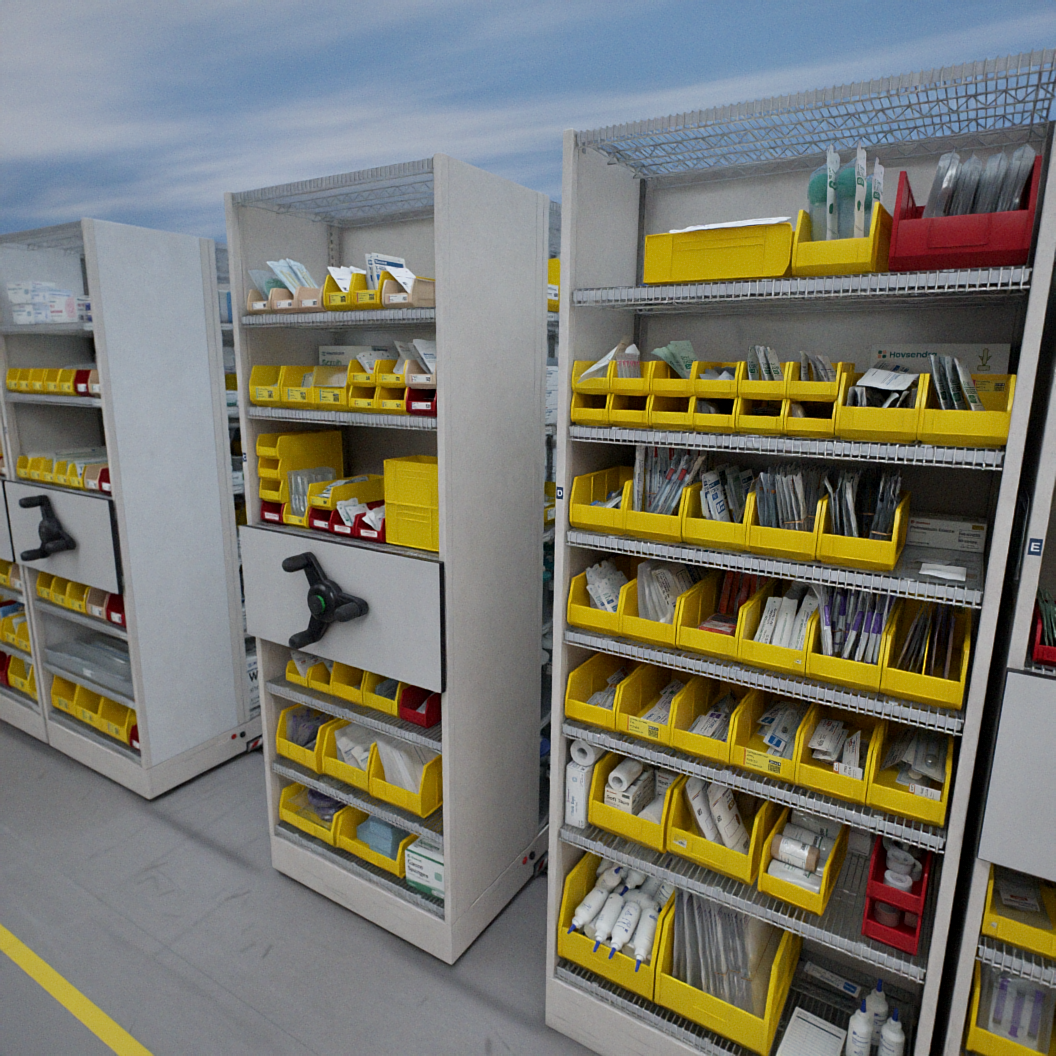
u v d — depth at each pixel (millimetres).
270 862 2724
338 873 2453
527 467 2259
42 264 3201
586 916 1966
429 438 2491
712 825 1791
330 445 2468
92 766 3284
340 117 2719
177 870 2676
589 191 1677
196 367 3005
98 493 2896
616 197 1796
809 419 1427
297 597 2265
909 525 1629
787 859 1673
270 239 2314
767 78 2311
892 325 1696
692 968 1880
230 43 2102
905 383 1378
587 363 1725
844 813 1508
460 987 2185
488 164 3329
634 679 1834
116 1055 1959
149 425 2864
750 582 1824
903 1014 1930
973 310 1608
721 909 1811
